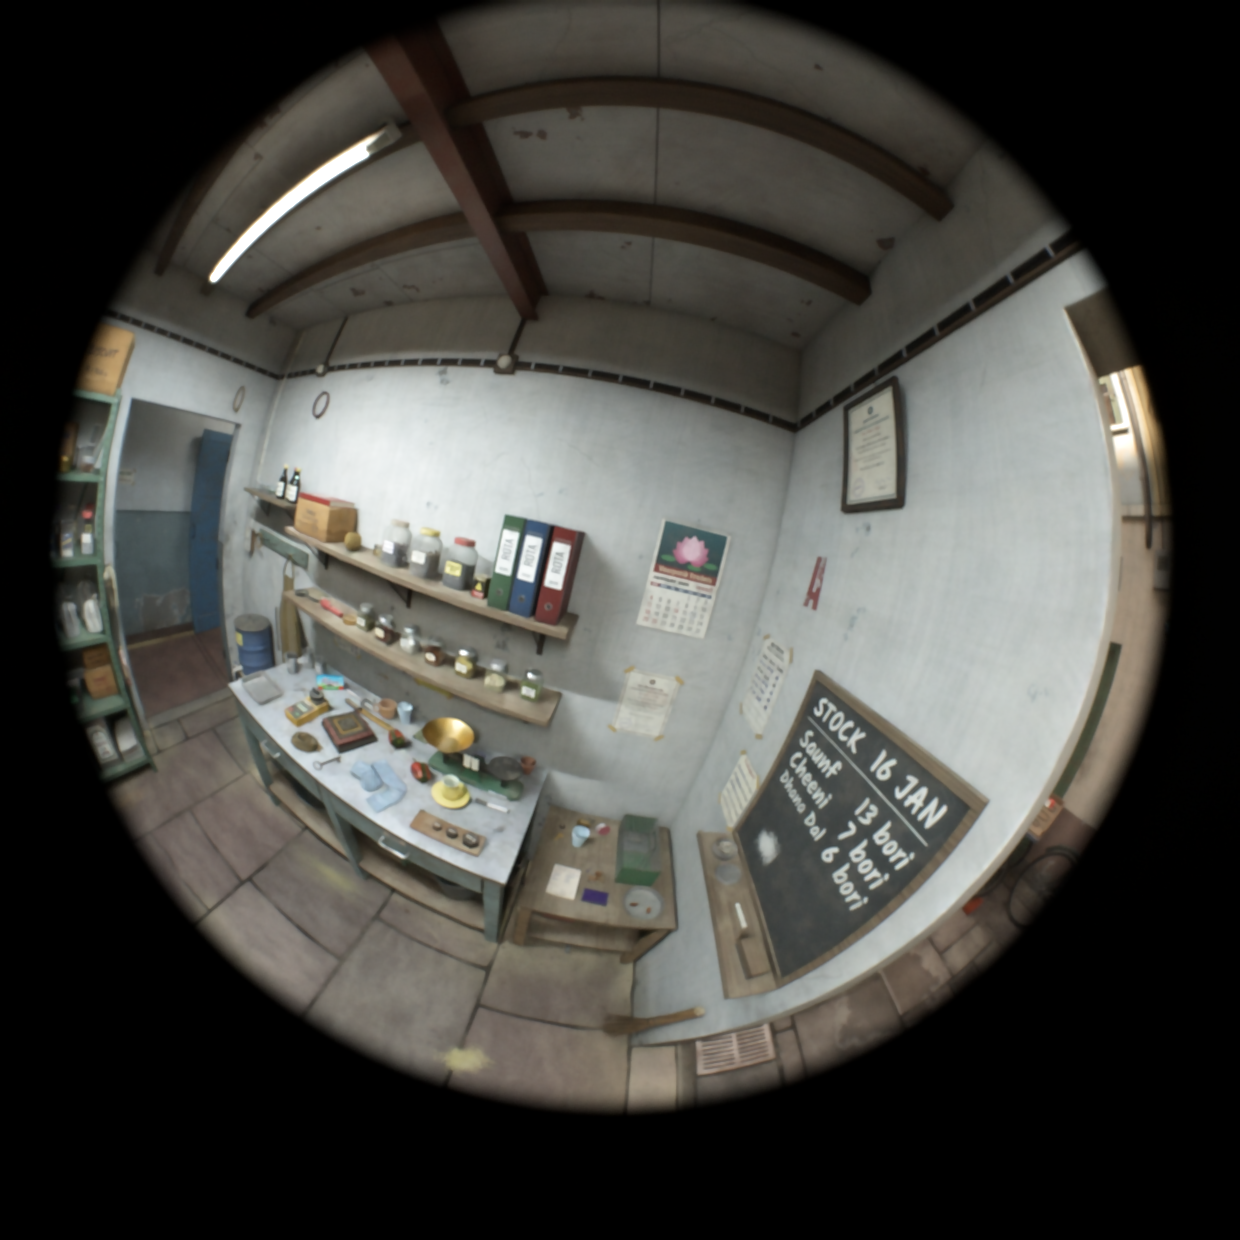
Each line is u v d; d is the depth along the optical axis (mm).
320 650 1287
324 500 1031
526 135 328
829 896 256
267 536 1275
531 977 490
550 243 806
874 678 466
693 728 1169
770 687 877
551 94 175
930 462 407
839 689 542
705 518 1137
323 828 740
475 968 458
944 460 367
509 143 350
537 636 1193
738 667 1149
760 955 237
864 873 230
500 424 1172
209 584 1484
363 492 1225
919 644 375
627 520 1155
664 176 459
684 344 1114
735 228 559
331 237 545
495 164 422
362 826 628
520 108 208
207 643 1309
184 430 912
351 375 1216
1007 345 161
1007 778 104
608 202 579
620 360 1133
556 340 1145
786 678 807
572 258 883
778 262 603
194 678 901
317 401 1238
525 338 1153
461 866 590
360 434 1218
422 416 1193
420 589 971
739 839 639
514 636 1198
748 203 478
